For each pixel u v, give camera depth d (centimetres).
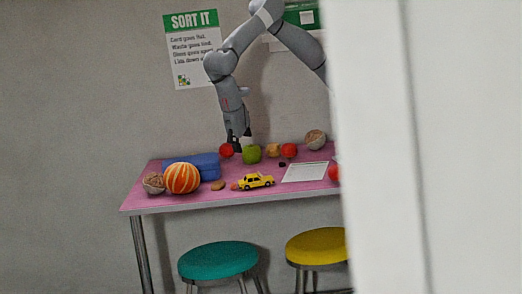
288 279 434.7
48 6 400.5
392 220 92.1
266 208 426.0
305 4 394.8
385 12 87.2
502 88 90.8
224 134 417.0
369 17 87.3
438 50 89.7
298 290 389.9
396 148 90.4
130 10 402.3
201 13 403.7
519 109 91.4
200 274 380.7
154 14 403.1
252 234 428.8
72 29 403.3
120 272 430.7
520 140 92.1
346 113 89.4
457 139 91.9
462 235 94.3
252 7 359.2
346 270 434.8
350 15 87.1
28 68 406.6
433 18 88.9
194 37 406.0
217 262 385.2
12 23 401.7
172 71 409.2
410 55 89.7
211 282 380.8
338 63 88.2
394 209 91.9
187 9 403.1
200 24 404.8
